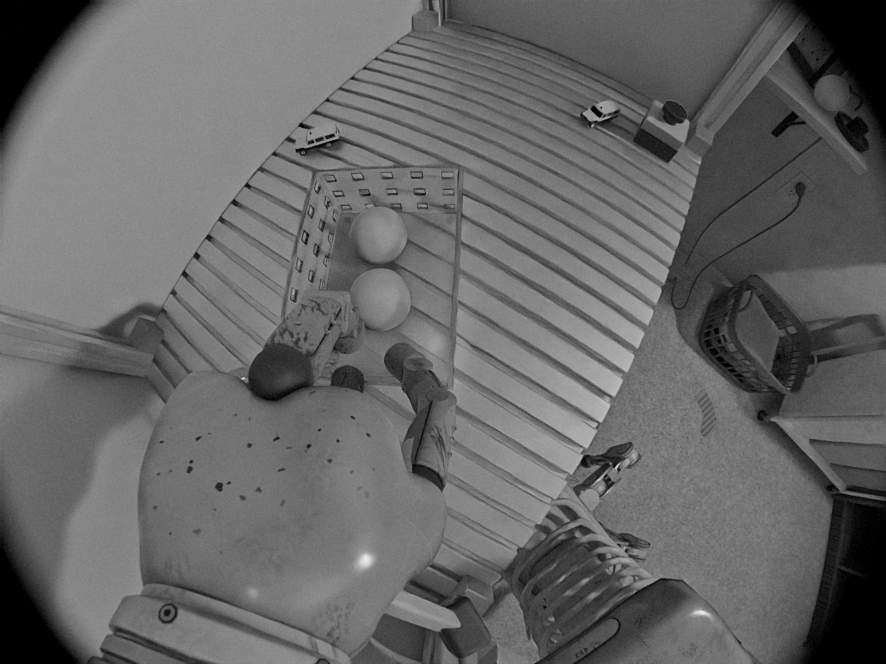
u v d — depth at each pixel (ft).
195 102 0.909
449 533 1.105
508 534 1.095
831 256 1.999
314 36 1.149
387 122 1.455
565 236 1.298
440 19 1.584
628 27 1.136
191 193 1.167
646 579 1.395
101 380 0.952
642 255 1.271
